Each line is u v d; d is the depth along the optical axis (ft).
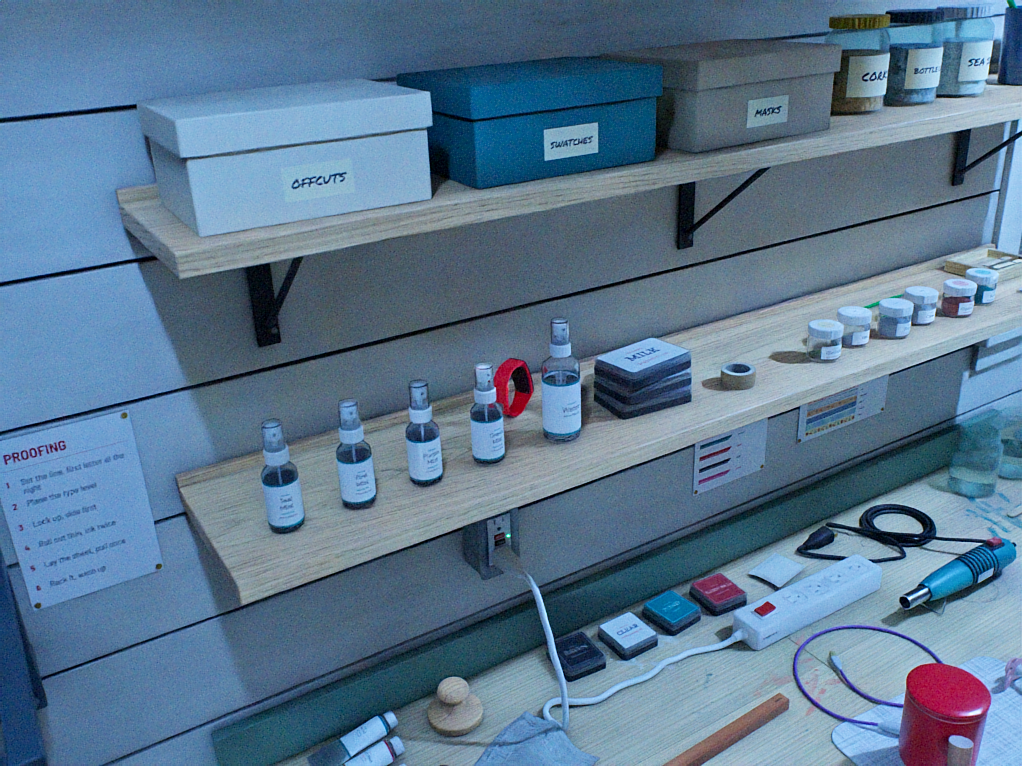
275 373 3.353
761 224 4.374
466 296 3.664
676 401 3.673
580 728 3.938
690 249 4.194
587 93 2.880
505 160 2.830
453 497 3.123
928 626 4.432
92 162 2.825
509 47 3.416
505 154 2.823
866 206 4.718
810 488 5.169
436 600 4.090
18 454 2.981
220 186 2.421
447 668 4.161
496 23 3.359
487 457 3.282
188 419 3.241
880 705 3.973
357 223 2.550
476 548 3.949
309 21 3.021
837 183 4.553
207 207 2.423
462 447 3.444
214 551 2.931
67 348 2.959
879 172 4.686
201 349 3.184
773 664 4.242
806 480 5.201
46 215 2.807
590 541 4.469
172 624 3.462
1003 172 5.216
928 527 5.116
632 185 2.994
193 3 2.828
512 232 3.678
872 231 4.806
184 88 2.892
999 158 5.163
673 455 4.576
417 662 4.057
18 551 3.079
